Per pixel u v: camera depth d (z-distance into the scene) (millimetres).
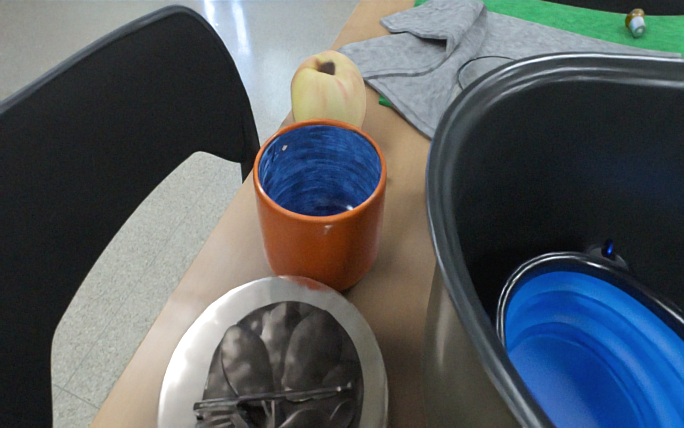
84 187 438
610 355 258
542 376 258
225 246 336
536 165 256
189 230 1380
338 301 245
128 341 1116
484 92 204
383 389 211
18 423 357
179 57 531
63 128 408
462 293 123
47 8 2612
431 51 525
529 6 665
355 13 642
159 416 201
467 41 528
